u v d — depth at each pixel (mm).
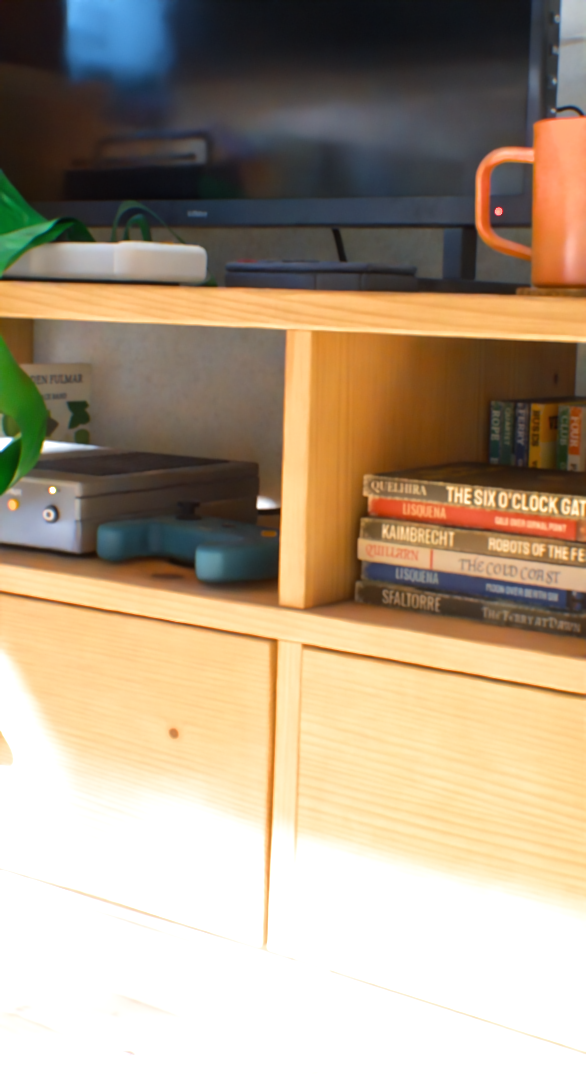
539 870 931
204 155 1350
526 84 1171
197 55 1349
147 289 1061
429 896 974
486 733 946
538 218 942
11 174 1485
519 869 938
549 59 1168
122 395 1652
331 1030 1057
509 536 988
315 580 1029
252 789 1046
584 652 924
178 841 1083
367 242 1476
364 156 1256
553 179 928
